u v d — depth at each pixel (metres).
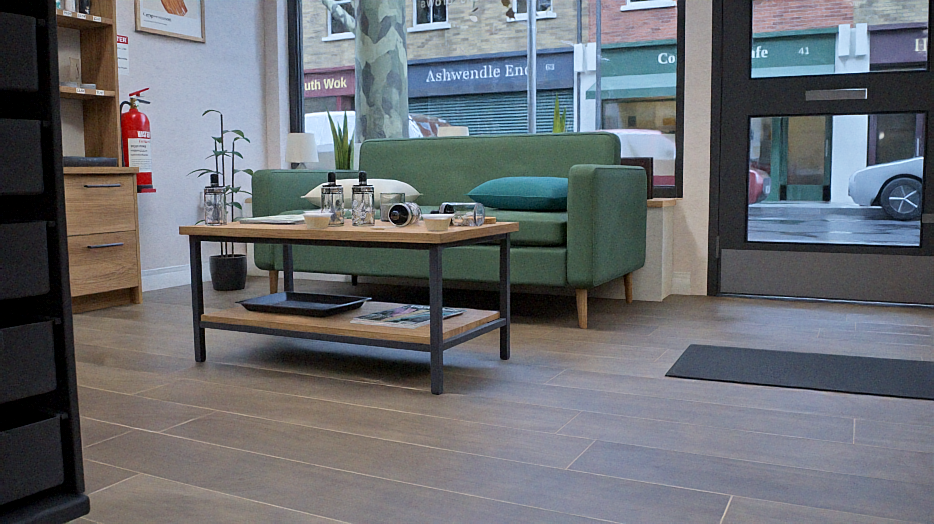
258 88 4.694
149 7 3.928
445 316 2.305
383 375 2.259
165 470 1.522
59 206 1.059
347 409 1.929
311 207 3.710
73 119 3.579
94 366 2.377
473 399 2.009
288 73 4.780
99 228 3.363
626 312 3.264
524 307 3.413
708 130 3.625
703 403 1.949
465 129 3.998
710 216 3.660
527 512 1.326
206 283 4.271
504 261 2.405
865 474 1.464
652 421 1.812
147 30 3.913
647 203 3.507
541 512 1.325
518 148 3.619
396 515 1.318
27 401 1.145
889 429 1.721
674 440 1.679
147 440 1.699
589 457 1.584
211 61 4.344
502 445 1.662
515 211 3.142
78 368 2.351
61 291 1.071
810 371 2.231
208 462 1.567
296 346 2.656
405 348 2.083
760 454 1.584
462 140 3.760
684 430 1.744
